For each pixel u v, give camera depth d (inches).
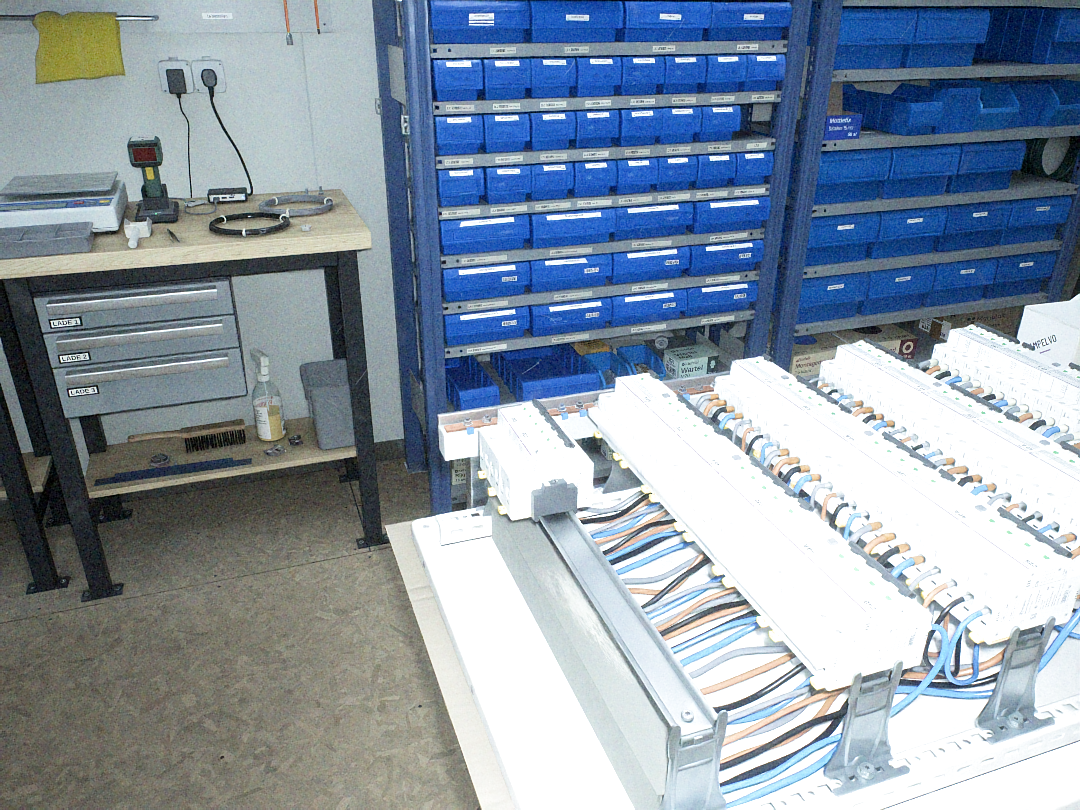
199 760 68.27
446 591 35.92
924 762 26.78
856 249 102.97
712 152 89.99
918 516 29.43
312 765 67.92
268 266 78.43
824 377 41.92
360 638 81.18
